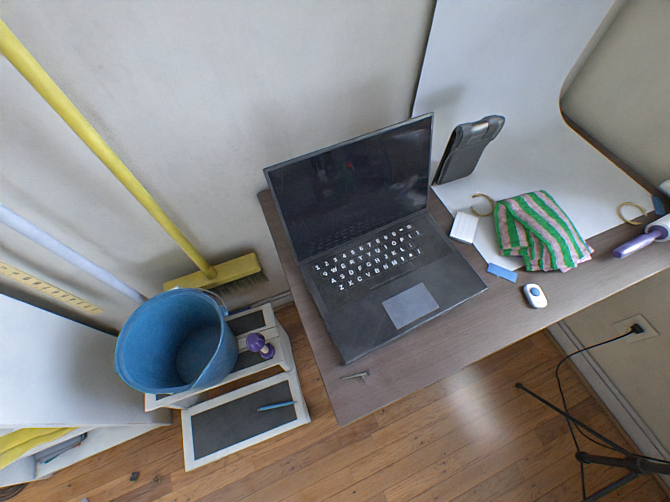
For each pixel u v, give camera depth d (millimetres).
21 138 466
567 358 1243
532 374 1225
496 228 666
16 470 944
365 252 637
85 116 476
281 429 935
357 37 543
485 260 649
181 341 856
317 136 688
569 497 1027
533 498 1025
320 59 549
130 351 683
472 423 1136
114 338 970
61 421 684
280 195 506
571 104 918
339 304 580
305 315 585
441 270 619
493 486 1041
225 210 762
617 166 796
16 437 838
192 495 1023
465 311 591
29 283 640
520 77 766
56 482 1038
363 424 1132
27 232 510
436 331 571
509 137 842
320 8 483
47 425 654
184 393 804
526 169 786
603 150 827
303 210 544
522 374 1225
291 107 604
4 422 569
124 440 1044
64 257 581
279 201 512
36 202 556
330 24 508
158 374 736
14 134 458
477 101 775
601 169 788
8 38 332
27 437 842
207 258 892
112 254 732
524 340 1295
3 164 485
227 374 818
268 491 1030
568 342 1222
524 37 668
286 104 594
